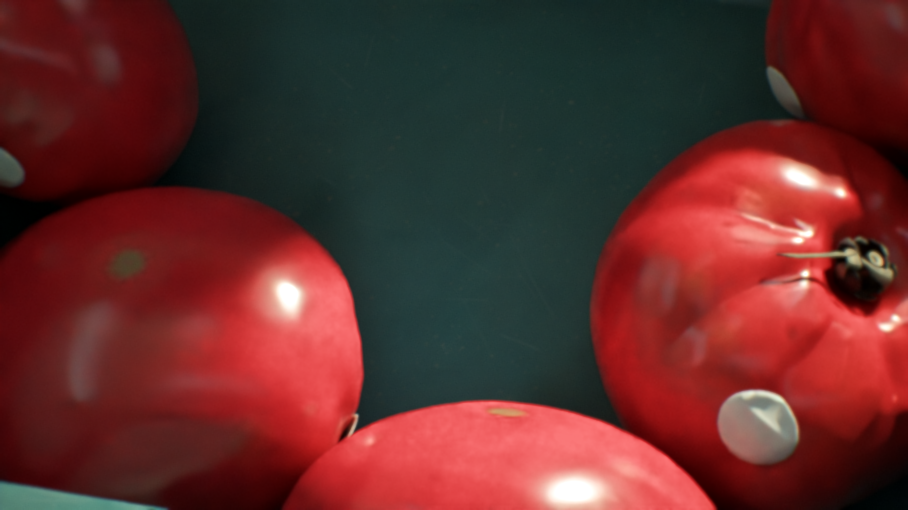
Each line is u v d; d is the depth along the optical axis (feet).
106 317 2.094
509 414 2.054
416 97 2.516
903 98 2.223
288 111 2.503
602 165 2.481
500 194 2.460
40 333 2.106
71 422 2.074
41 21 2.171
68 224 2.188
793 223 2.164
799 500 2.129
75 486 2.082
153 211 2.175
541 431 2.016
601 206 2.456
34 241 2.189
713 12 2.583
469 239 2.432
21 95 2.165
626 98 2.523
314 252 2.181
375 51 2.544
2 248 2.411
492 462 1.968
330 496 1.990
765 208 2.165
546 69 2.539
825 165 2.205
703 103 2.523
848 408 2.107
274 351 2.090
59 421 2.077
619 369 2.145
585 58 2.547
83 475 2.077
